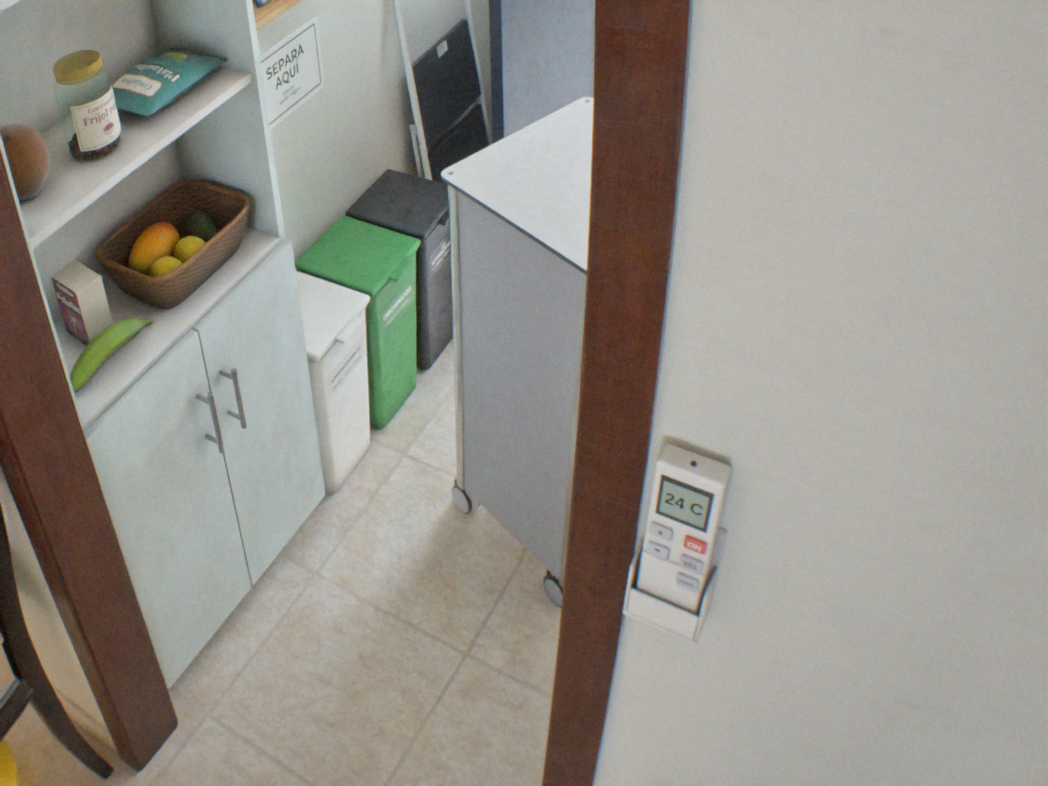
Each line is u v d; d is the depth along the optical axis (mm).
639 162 556
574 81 3021
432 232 2561
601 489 698
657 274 583
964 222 447
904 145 453
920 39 425
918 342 493
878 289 498
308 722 1963
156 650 1913
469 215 1882
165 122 1707
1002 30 395
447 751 1859
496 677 1976
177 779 1893
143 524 1791
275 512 2183
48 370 1472
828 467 570
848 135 472
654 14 507
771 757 721
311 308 2342
